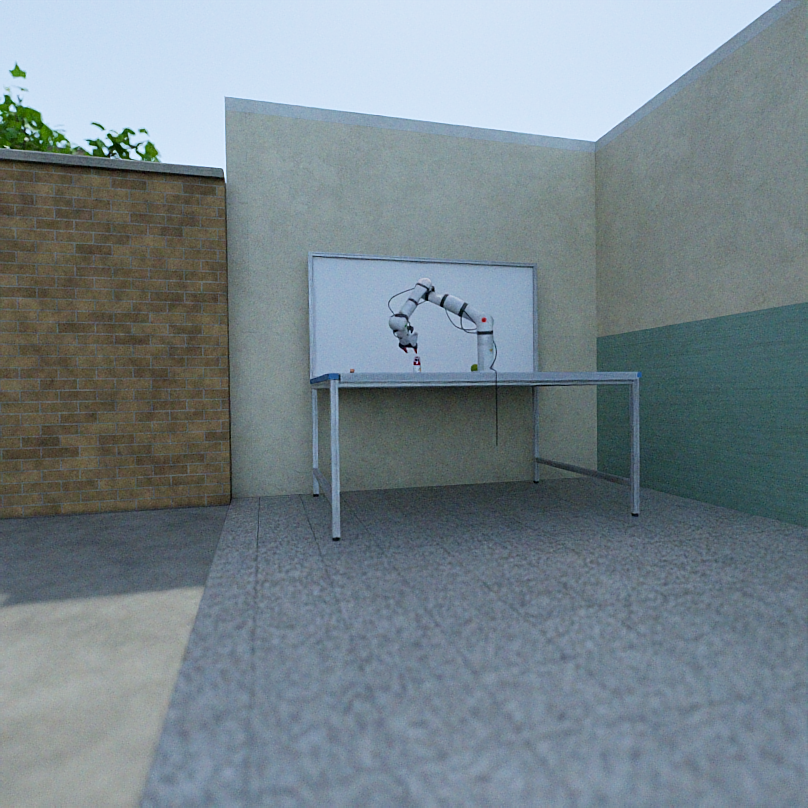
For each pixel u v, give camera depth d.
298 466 4.100
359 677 1.451
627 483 3.285
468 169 4.417
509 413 4.544
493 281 4.364
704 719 1.247
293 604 1.958
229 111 3.935
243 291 3.978
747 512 3.289
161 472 3.648
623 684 1.399
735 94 3.319
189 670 1.499
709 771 1.077
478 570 2.303
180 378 3.671
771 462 3.127
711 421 3.541
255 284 3.999
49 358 3.467
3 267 3.394
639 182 4.173
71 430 3.505
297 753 1.148
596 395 4.757
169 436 3.658
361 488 4.227
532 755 1.132
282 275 4.048
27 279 3.429
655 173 4.003
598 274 4.702
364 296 4.104
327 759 1.128
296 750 1.157
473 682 1.418
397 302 4.169
